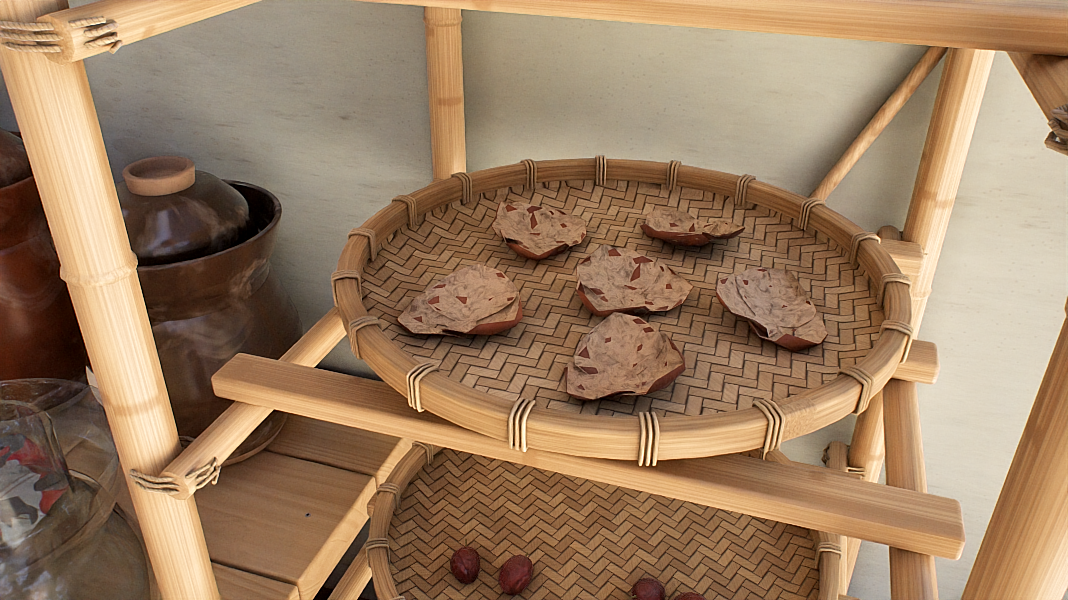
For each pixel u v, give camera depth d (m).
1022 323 0.707
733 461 0.415
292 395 0.460
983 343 0.726
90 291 0.382
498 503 0.695
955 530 0.377
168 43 0.834
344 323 0.481
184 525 0.461
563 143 0.757
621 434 0.385
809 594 0.611
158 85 0.862
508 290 0.520
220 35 0.812
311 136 0.835
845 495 0.396
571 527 0.673
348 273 0.506
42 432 0.868
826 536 0.628
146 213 0.701
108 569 0.714
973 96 0.598
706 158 0.723
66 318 0.830
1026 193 0.658
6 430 0.870
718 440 0.391
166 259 0.700
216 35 0.813
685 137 0.720
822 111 0.676
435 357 0.483
